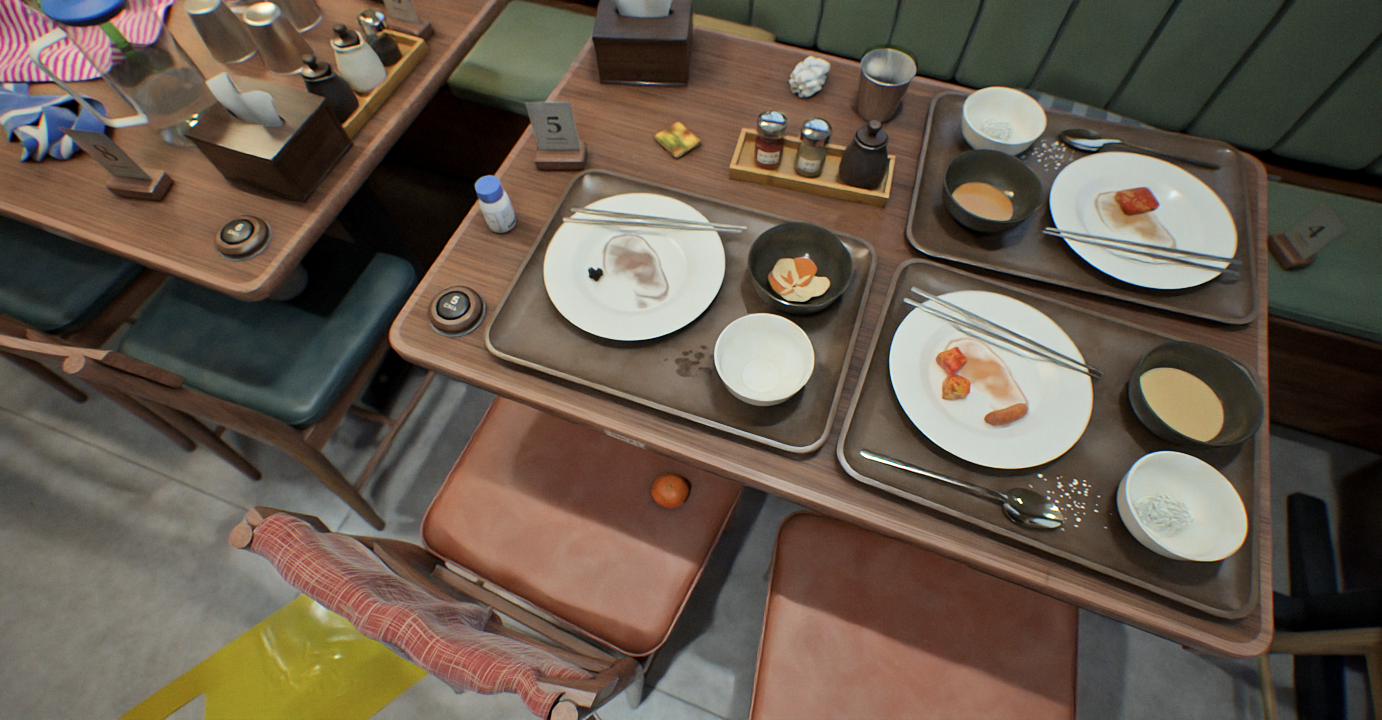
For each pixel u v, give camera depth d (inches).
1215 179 35.15
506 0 44.72
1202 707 49.09
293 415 42.09
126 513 57.59
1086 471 27.89
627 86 39.55
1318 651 40.58
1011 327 30.54
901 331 30.35
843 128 37.60
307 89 36.42
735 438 29.07
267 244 34.52
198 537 56.47
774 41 58.55
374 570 26.31
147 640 52.77
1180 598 24.95
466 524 38.44
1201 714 48.88
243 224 34.27
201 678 51.26
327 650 51.88
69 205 36.07
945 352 29.53
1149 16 44.97
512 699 50.24
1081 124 36.75
